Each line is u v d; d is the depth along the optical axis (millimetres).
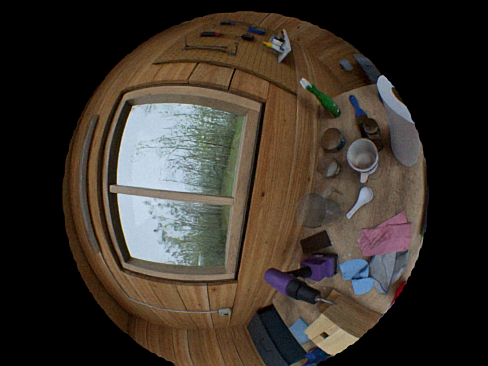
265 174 334
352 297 138
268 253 412
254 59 202
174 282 307
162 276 299
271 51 201
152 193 261
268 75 236
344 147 276
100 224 151
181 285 306
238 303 442
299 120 340
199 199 318
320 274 228
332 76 382
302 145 365
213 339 363
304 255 413
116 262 188
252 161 343
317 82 338
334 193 324
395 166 99
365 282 122
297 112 331
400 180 85
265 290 486
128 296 196
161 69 128
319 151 393
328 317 114
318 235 362
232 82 233
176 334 280
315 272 239
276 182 354
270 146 321
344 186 285
